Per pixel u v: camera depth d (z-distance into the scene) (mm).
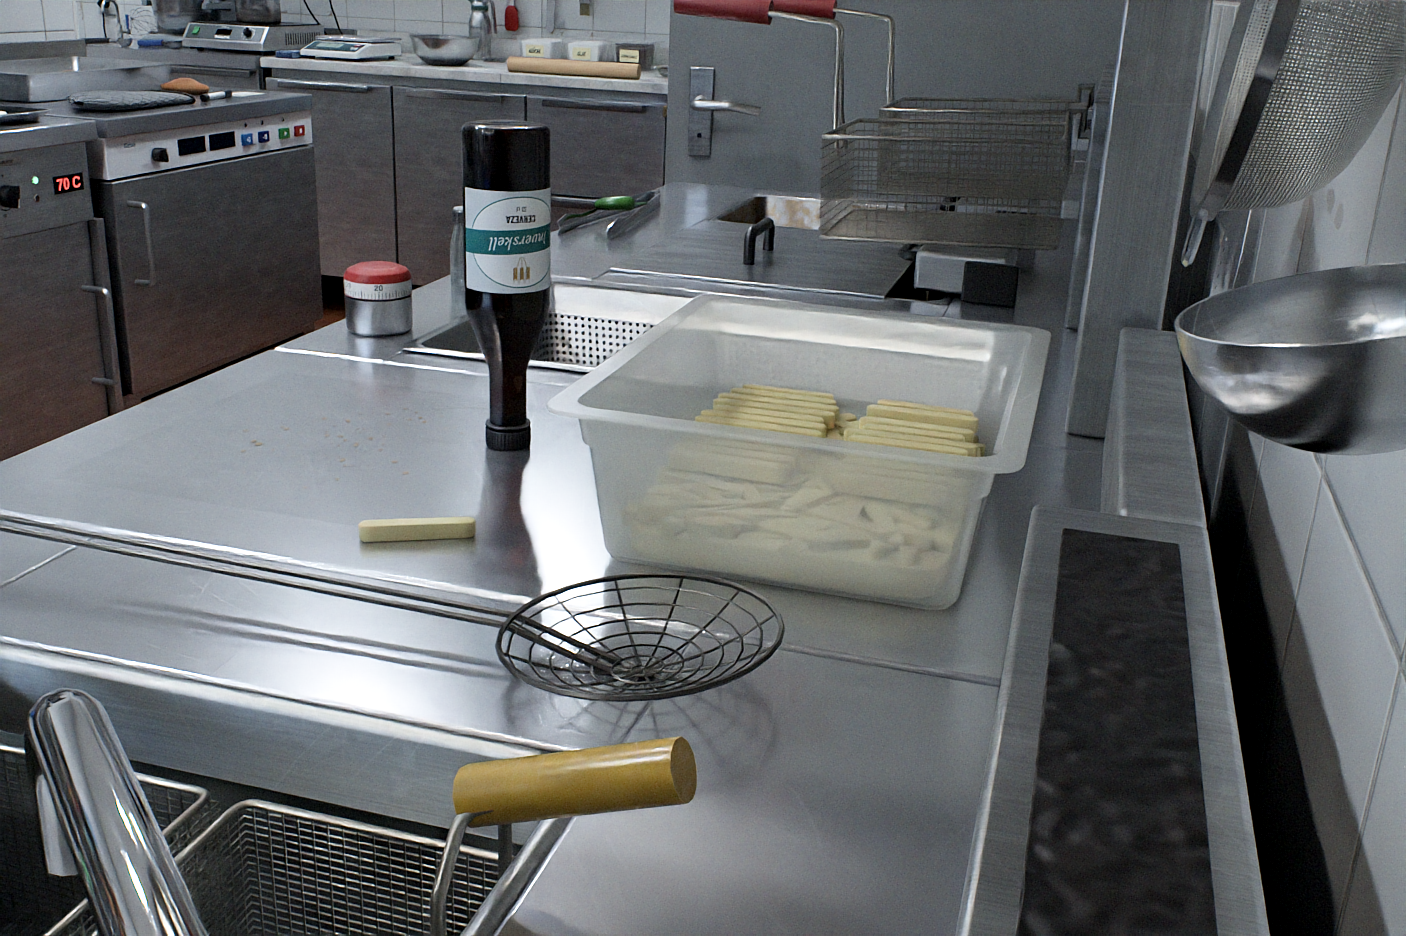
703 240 1784
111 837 280
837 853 549
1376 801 470
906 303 1500
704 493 834
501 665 685
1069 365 1279
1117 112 993
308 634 708
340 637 706
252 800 648
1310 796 576
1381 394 328
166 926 254
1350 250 654
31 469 914
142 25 5581
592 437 774
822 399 993
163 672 668
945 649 721
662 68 4555
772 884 528
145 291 3003
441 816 632
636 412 862
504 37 5167
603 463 780
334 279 5569
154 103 3036
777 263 1660
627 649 707
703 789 588
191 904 267
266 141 3362
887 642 726
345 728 631
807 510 815
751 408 965
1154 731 445
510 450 987
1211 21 1883
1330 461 632
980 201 1897
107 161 2844
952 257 1520
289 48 4952
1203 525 639
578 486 926
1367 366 325
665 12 4967
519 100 4509
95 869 274
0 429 2685
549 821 563
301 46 5023
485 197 913
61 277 2790
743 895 521
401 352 1229
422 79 4631
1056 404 1157
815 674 689
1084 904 359
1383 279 397
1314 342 404
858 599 775
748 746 622
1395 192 572
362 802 643
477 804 509
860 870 539
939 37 2257
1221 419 1099
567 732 628
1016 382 859
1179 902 362
